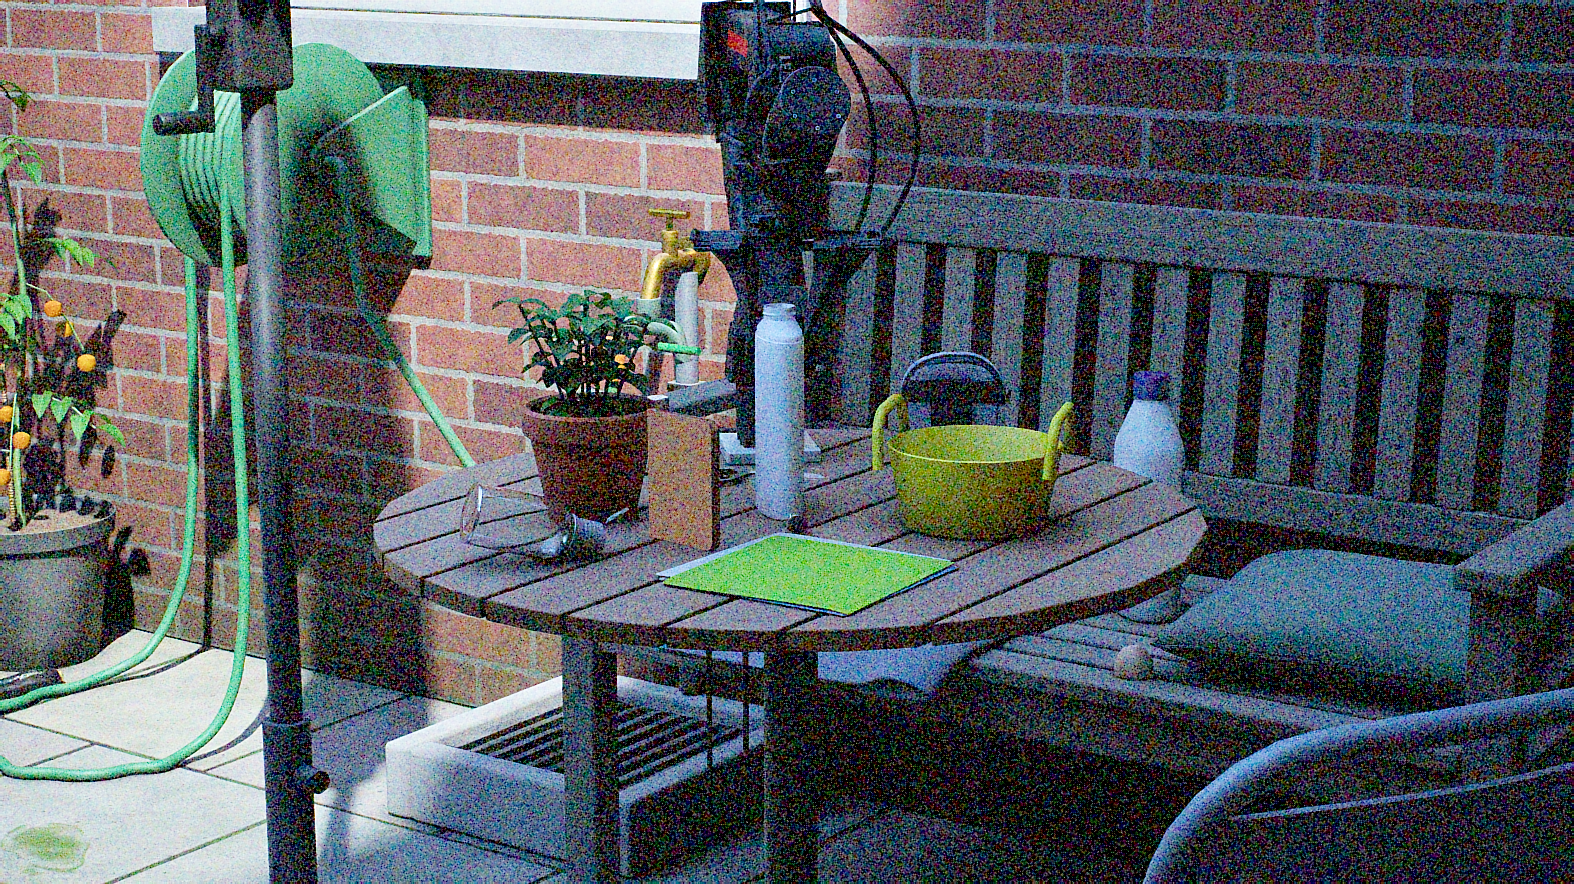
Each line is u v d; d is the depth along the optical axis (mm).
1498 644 2504
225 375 4282
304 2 4102
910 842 3517
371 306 4066
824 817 3611
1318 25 3101
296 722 2939
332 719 4032
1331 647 2691
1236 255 3144
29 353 4405
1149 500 2340
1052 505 2322
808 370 2500
